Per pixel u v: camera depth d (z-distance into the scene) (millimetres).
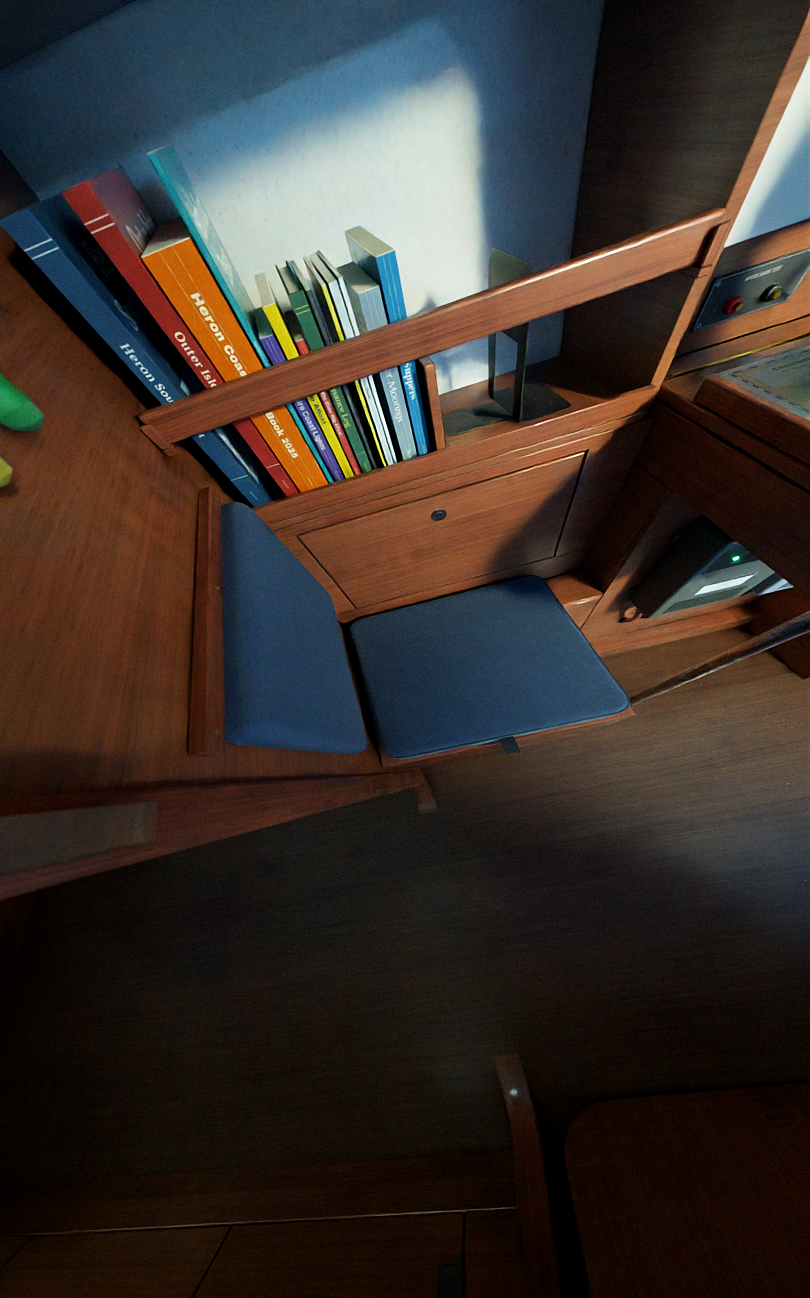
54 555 203
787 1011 660
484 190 384
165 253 255
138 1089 811
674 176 302
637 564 631
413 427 414
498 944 797
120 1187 723
